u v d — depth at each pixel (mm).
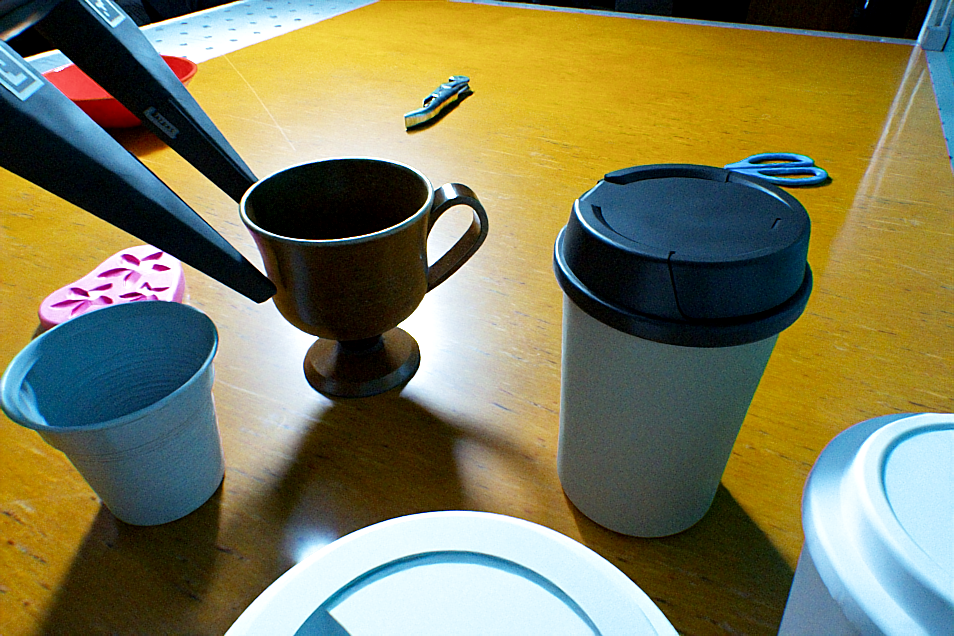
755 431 337
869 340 396
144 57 311
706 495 276
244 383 368
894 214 526
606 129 681
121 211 258
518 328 408
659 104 742
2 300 436
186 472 282
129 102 313
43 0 279
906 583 140
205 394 273
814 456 323
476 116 714
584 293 220
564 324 256
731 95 766
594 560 136
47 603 263
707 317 205
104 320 294
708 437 245
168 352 307
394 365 368
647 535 281
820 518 161
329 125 695
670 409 233
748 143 648
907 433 173
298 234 360
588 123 695
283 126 693
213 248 284
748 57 895
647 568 274
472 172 596
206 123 332
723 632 252
